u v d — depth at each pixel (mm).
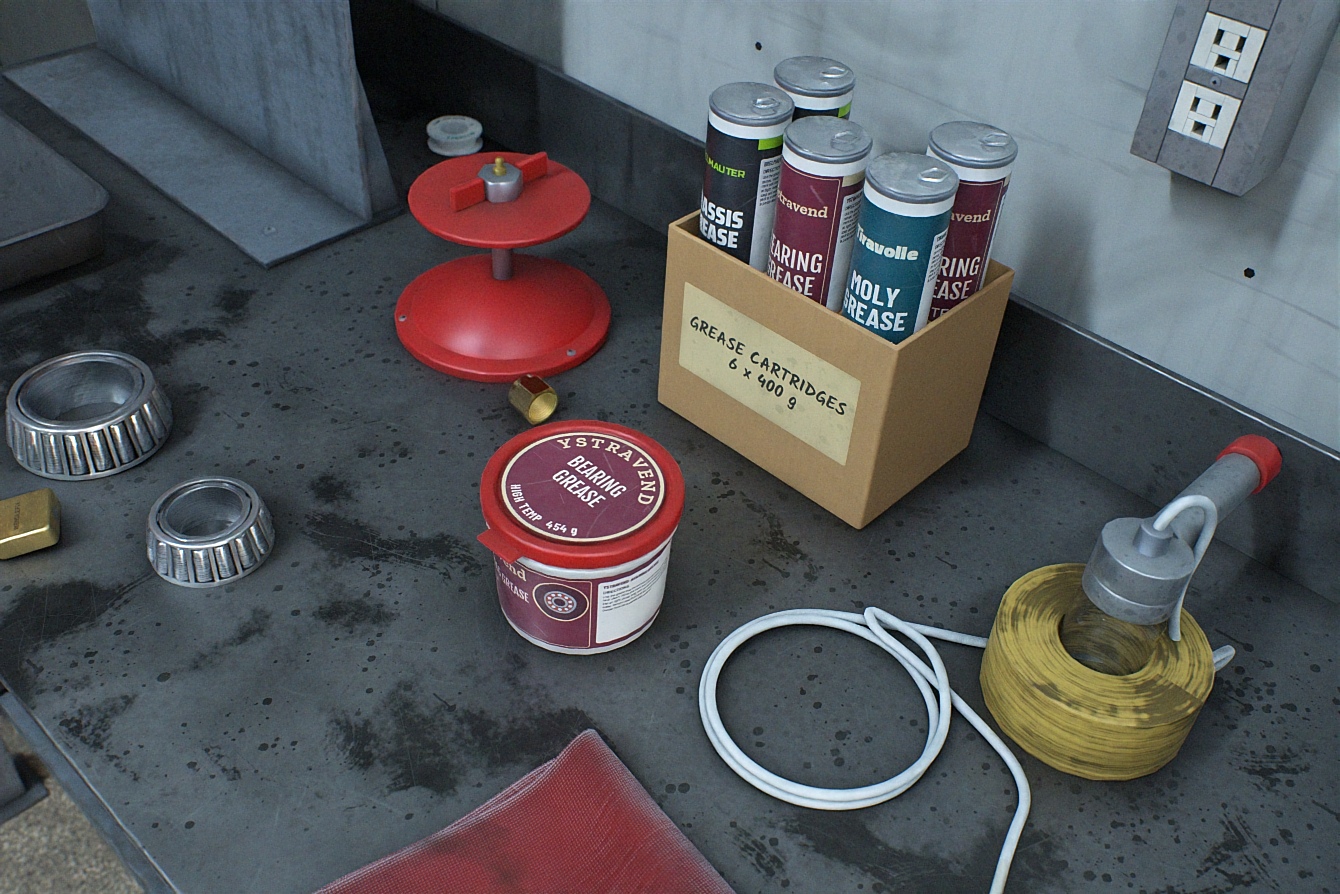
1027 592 752
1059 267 901
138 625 760
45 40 2011
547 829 661
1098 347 870
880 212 735
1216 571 848
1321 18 681
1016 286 934
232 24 1120
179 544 771
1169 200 823
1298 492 814
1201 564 852
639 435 775
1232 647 763
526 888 637
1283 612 823
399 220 1126
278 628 764
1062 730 699
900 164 746
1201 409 836
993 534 862
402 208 1131
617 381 967
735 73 1034
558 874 644
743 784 699
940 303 820
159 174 1150
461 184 920
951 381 847
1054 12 821
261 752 697
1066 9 815
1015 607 742
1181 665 716
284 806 672
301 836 660
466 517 845
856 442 821
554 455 758
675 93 1092
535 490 734
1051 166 871
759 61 1011
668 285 883
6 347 955
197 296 1020
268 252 1063
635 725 725
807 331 807
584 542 704
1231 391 851
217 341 976
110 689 723
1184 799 709
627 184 1138
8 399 852
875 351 774
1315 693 773
